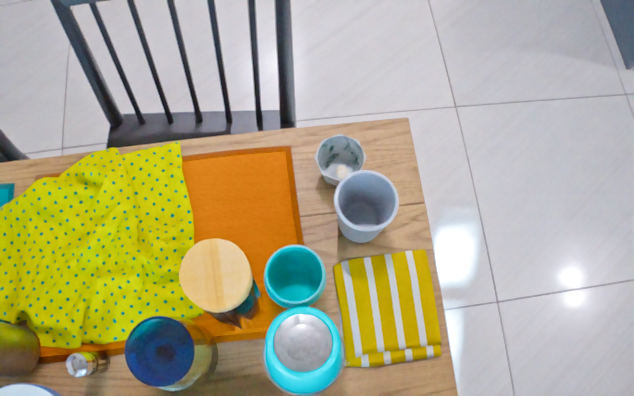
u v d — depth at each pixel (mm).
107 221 777
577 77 1781
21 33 1809
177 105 1721
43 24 1821
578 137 1709
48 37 1803
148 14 1834
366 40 1808
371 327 767
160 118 1201
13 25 1820
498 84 1764
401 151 862
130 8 910
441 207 1626
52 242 785
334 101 1732
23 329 726
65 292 761
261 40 1801
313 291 779
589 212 1628
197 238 810
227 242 579
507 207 1629
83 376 672
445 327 777
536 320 1523
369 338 762
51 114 1707
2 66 1765
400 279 787
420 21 1838
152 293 766
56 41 1798
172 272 773
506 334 1510
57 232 799
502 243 1594
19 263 780
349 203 814
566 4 1881
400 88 1752
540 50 1812
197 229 814
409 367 758
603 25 1856
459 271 1566
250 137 865
